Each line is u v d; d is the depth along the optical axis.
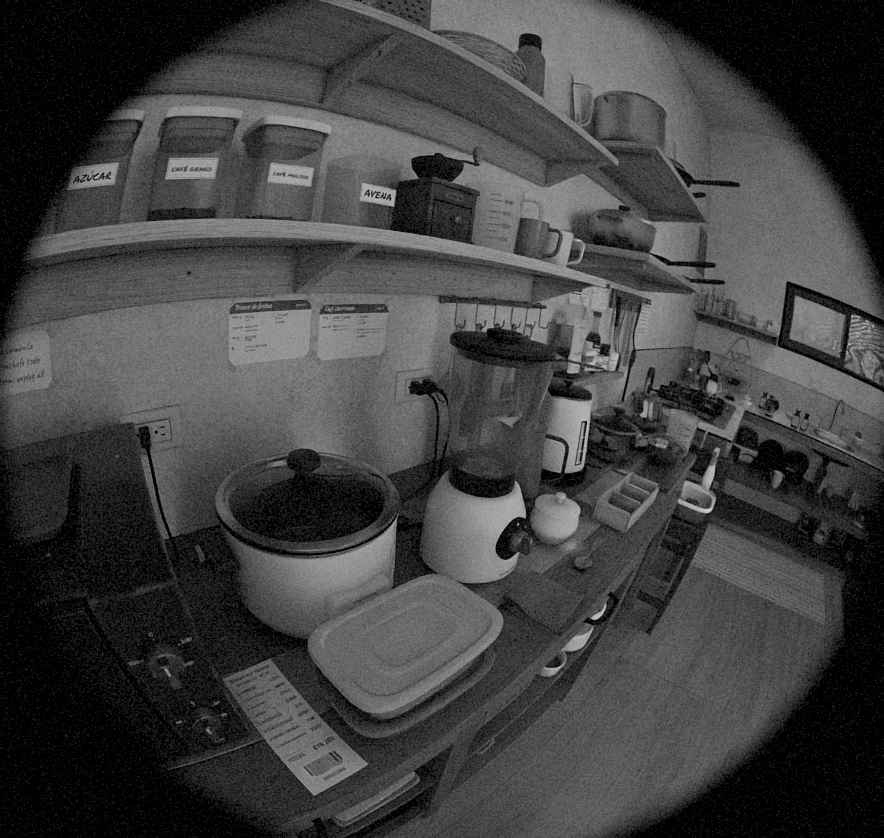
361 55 0.418
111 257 0.380
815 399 2.226
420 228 0.597
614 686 1.287
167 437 0.546
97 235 0.241
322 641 0.349
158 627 0.204
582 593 0.617
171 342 0.516
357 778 0.287
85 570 0.184
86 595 0.167
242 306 0.586
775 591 1.732
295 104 0.494
